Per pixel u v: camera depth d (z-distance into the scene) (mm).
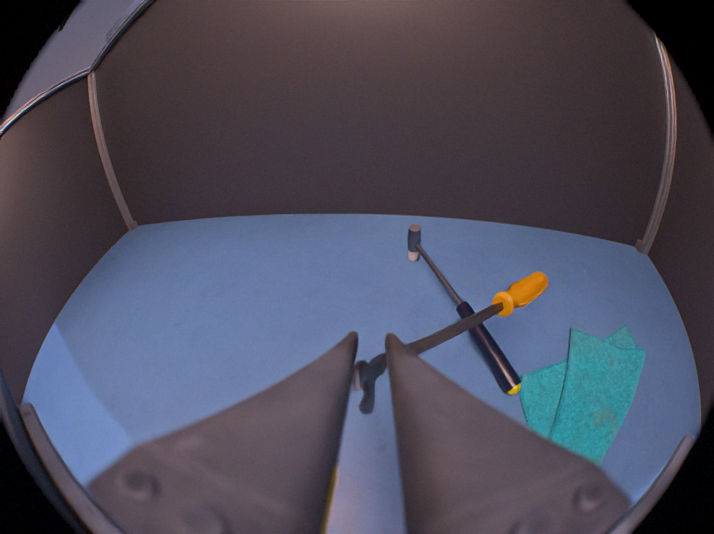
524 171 381
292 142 458
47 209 307
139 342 314
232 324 338
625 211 320
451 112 355
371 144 432
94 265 581
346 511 150
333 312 341
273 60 340
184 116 437
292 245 475
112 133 474
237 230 554
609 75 151
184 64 337
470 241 429
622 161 257
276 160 492
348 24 277
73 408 174
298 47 319
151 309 376
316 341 307
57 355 259
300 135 445
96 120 410
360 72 341
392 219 508
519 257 381
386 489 166
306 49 321
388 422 221
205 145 489
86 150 430
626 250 349
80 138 376
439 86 329
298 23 281
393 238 457
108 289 448
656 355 148
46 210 302
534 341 259
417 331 302
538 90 267
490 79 290
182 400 242
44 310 312
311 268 416
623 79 129
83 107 320
